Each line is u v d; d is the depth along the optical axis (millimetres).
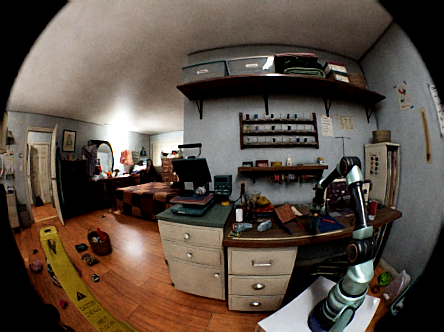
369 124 945
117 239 1630
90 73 1037
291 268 605
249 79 962
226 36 1053
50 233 176
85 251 1052
